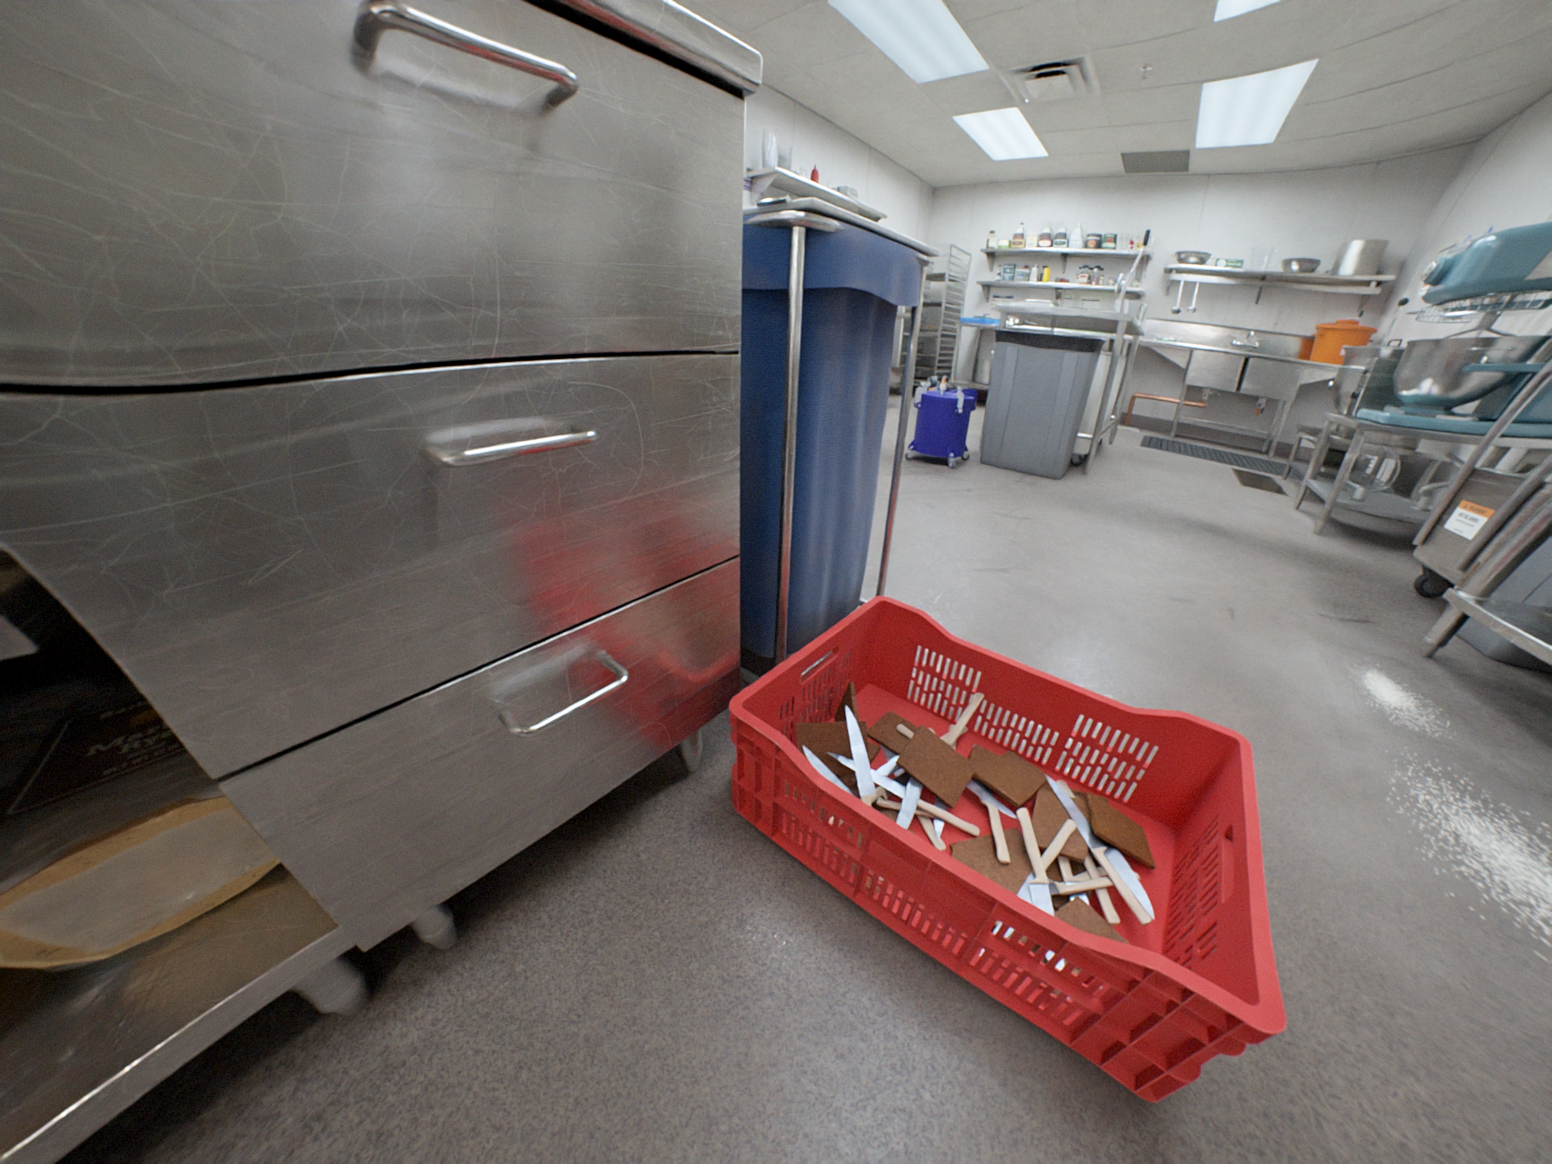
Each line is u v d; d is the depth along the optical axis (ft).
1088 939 1.177
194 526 0.680
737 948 1.662
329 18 0.623
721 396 1.599
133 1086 0.861
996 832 2.007
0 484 0.535
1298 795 2.217
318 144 0.661
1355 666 3.301
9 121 0.491
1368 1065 1.270
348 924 1.044
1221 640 3.698
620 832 2.095
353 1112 1.103
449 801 1.219
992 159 14.268
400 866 1.136
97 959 0.986
